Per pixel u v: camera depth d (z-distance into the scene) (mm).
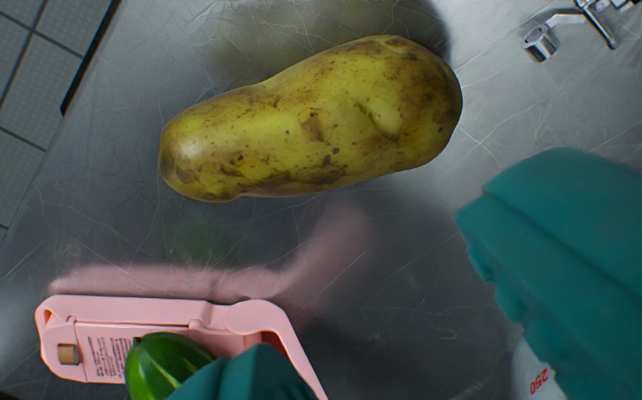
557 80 297
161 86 306
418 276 352
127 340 353
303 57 296
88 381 370
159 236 346
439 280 352
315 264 351
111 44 297
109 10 360
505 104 303
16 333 383
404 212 333
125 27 293
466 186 324
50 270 360
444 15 285
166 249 350
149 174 329
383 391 393
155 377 318
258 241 345
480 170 320
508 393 390
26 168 1391
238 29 292
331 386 393
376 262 349
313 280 356
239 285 360
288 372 67
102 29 363
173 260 354
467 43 290
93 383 400
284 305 365
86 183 333
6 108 1327
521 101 302
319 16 287
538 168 57
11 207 1440
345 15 287
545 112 304
